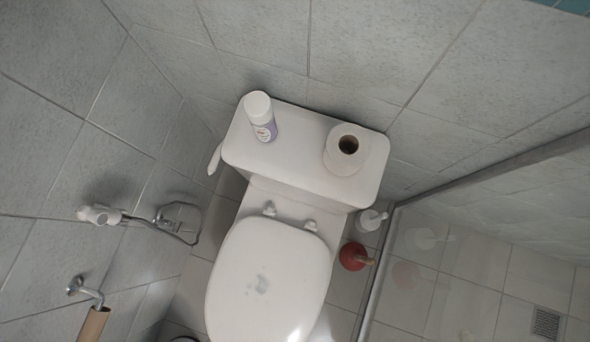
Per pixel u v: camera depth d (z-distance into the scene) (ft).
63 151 1.912
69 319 2.482
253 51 1.971
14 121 1.569
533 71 1.364
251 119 1.957
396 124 2.280
